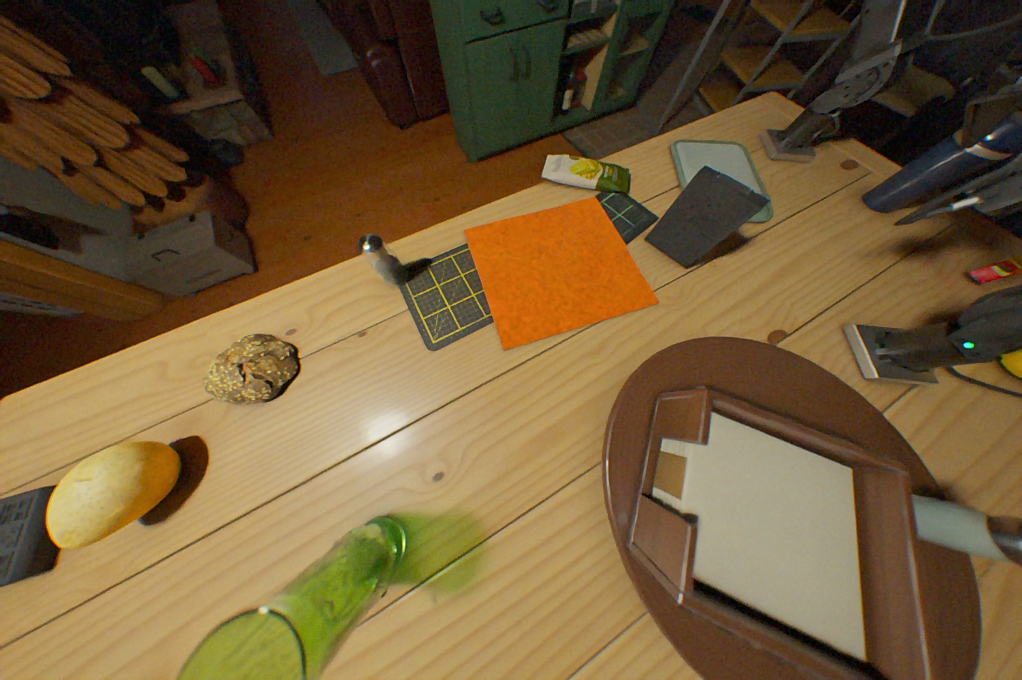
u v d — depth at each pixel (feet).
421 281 1.269
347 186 5.022
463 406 1.051
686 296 1.252
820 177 1.577
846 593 0.604
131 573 0.845
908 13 1.124
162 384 1.081
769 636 0.520
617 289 1.248
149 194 3.780
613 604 0.819
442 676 0.757
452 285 1.261
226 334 1.169
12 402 1.051
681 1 8.287
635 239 1.387
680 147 1.634
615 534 0.792
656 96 6.233
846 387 0.961
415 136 5.618
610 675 0.759
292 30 7.454
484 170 5.210
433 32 4.492
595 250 1.326
